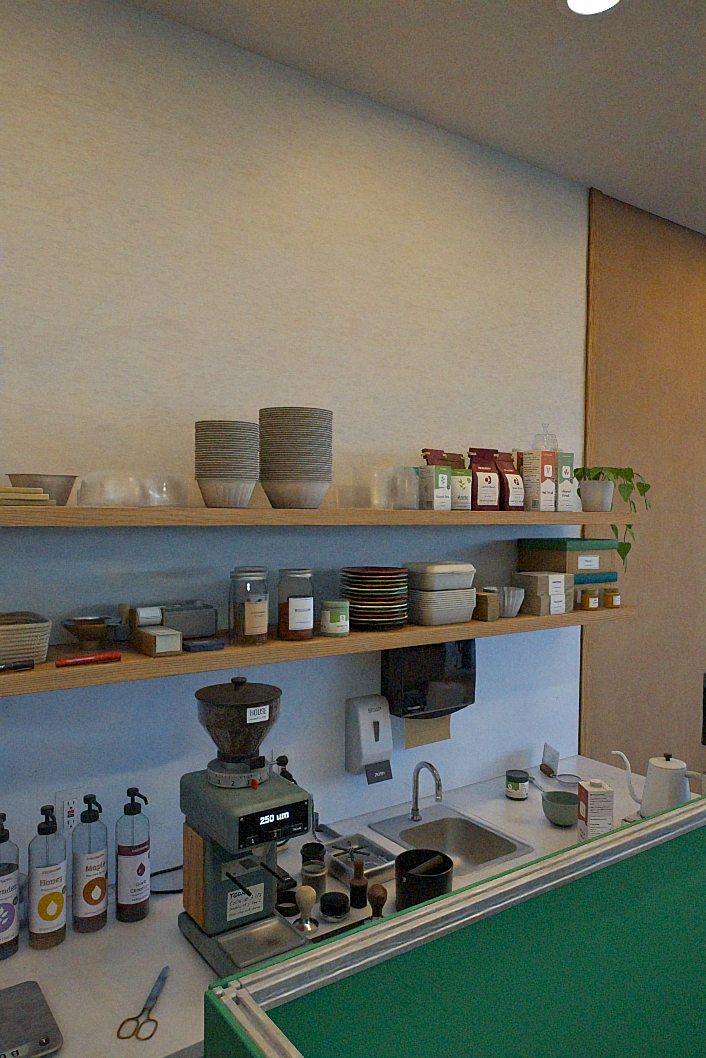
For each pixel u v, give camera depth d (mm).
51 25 1738
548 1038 770
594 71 2105
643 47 1994
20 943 1610
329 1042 612
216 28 1935
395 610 2022
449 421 2486
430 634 2069
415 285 2386
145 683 1902
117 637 1816
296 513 1809
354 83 2178
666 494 3218
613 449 2997
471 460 2225
